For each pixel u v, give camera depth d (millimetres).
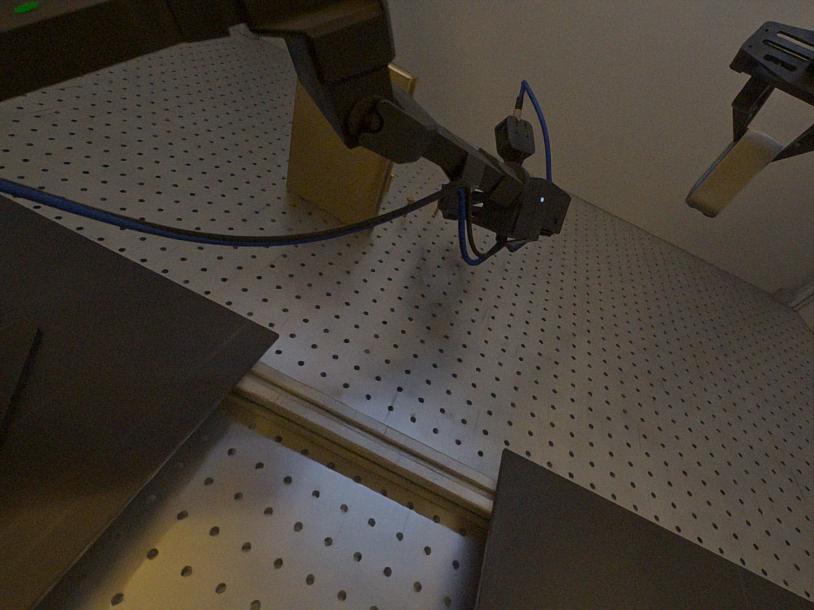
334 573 276
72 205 217
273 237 279
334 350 407
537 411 445
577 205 940
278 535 280
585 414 468
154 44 165
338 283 482
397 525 312
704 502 437
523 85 488
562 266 709
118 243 406
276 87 811
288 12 176
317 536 288
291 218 532
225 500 284
